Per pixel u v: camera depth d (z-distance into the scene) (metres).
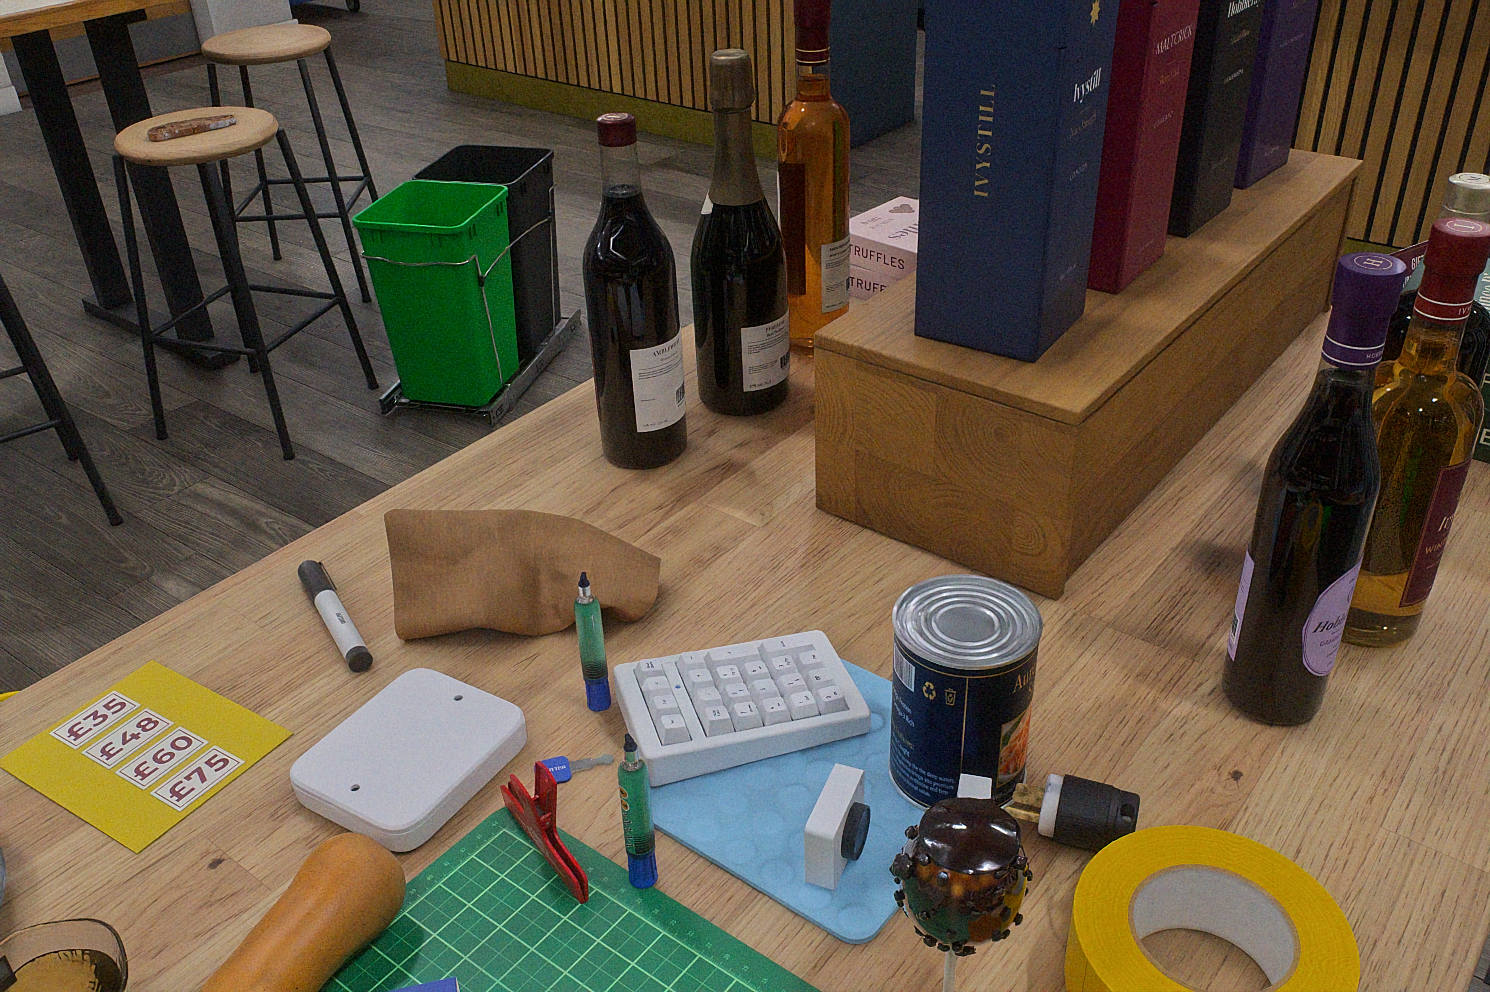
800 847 0.755
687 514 1.066
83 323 3.538
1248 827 0.762
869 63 4.496
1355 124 3.270
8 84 5.344
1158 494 1.067
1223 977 0.676
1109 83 0.895
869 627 0.933
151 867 0.765
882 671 0.891
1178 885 0.683
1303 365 1.250
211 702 0.887
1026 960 0.689
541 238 3.144
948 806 0.622
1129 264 1.018
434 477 1.130
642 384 1.081
